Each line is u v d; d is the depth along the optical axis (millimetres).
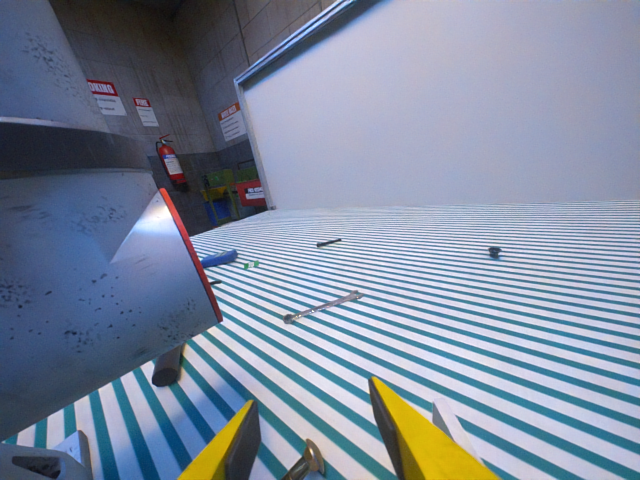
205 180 2064
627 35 454
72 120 104
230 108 2259
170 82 2307
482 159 674
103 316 101
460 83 638
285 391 222
